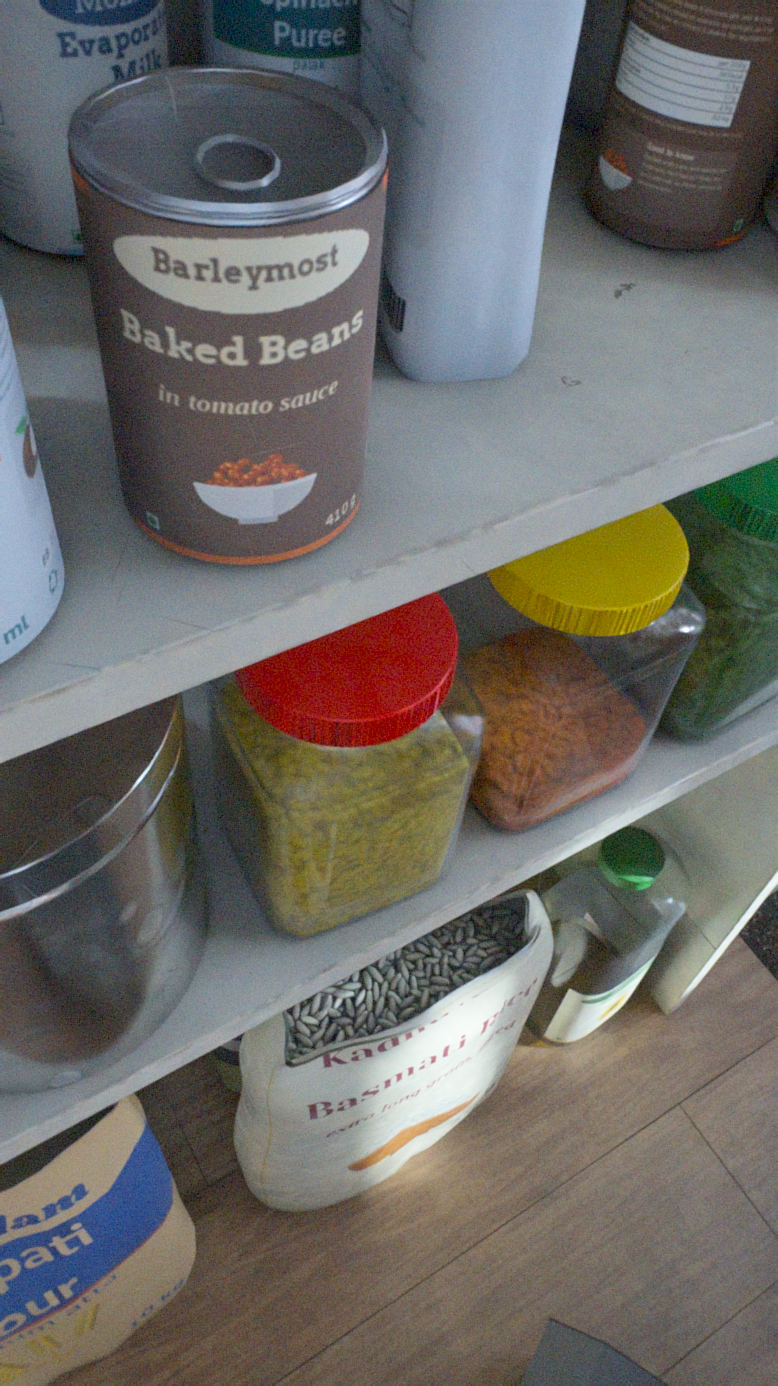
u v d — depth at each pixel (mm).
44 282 391
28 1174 826
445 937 903
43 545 268
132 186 220
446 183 315
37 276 393
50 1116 478
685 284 428
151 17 356
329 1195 1038
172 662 289
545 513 336
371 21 336
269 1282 1053
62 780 359
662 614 492
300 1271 1062
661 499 370
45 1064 459
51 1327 816
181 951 484
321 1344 1023
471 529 324
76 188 236
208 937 539
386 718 422
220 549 295
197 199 225
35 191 379
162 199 219
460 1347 1031
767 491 529
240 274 230
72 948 393
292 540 298
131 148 237
